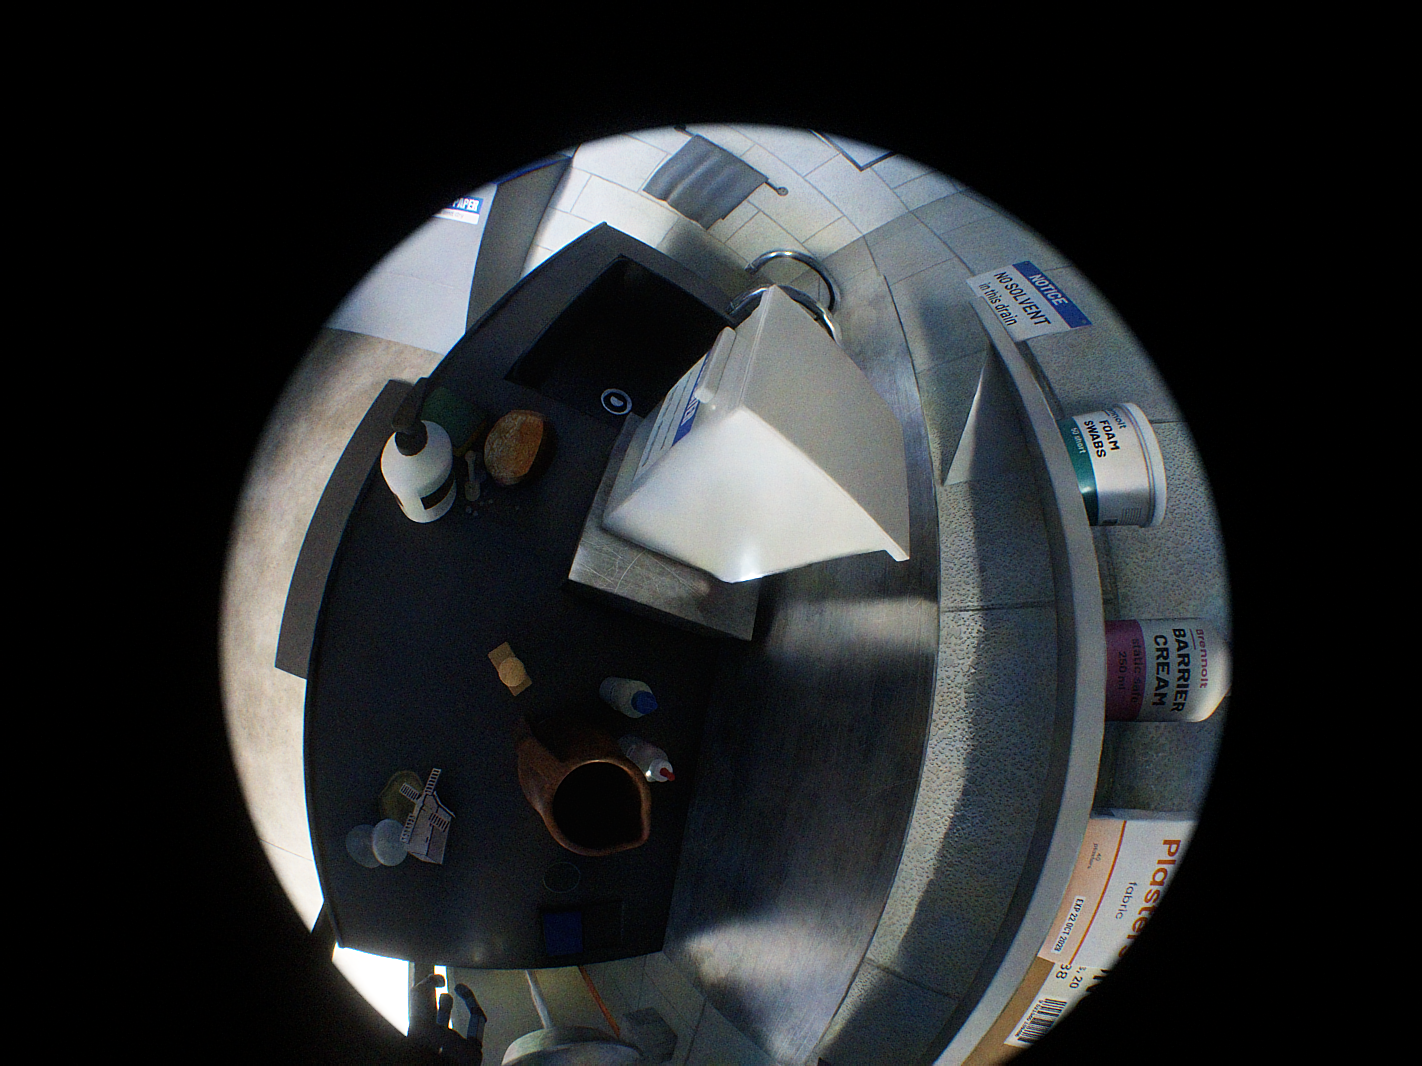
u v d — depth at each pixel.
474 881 0.312
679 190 0.458
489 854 0.335
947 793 0.264
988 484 0.291
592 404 0.647
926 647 0.312
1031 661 0.232
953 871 0.229
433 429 0.217
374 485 0.252
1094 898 0.054
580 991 0.671
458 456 0.321
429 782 0.282
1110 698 0.108
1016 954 0.066
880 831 0.292
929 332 0.370
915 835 0.274
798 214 0.551
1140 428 0.077
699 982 0.389
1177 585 0.113
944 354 0.346
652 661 0.509
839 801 0.340
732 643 0.560
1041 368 0.223
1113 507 0.119
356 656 0.250
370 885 0.208
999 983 0.063
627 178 0.412
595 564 0.358
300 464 0.483
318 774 0.194
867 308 0.481
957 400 0.329
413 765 0.288
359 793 0.232
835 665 0.396
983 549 0.290
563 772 0.263
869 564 0.391
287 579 0.514
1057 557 0.151
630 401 0.705
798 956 0.297
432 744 0.309
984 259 0.257
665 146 0.288
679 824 0.526
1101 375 0.154
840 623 0.406
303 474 0.504
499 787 0.358
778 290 0.307
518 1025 0.426
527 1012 0.492
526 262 0.719
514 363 0.353
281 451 0.394
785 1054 0.229
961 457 0.282
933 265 0.358
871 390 0.440
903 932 0.237
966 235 0.275
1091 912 0.052
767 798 0.419
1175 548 0.113
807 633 0.443
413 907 0.242
